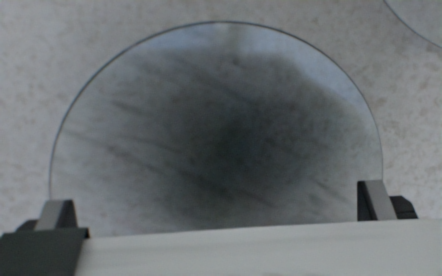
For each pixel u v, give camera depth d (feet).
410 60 0.933
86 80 0.864
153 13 0.853
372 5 0.899
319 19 0.892
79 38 0.846
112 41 0.855
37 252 0.274
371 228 0.293
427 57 0.936
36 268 0.265
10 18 0.825
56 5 0.829
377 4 0.900
